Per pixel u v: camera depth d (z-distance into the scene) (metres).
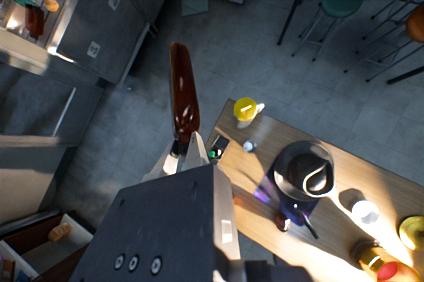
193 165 0.111
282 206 0.593
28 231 1.315
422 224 0.496
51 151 1.510
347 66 1.259
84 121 1.681
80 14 0.977
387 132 1.183
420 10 0.784
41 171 1.511
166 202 0.085
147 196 0.097
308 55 1.320
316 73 1.300
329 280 0.553
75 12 0.951
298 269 0.055
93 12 1.045
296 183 0.508
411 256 0.512
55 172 1.637
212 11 1.507
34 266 1.327
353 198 0.552
